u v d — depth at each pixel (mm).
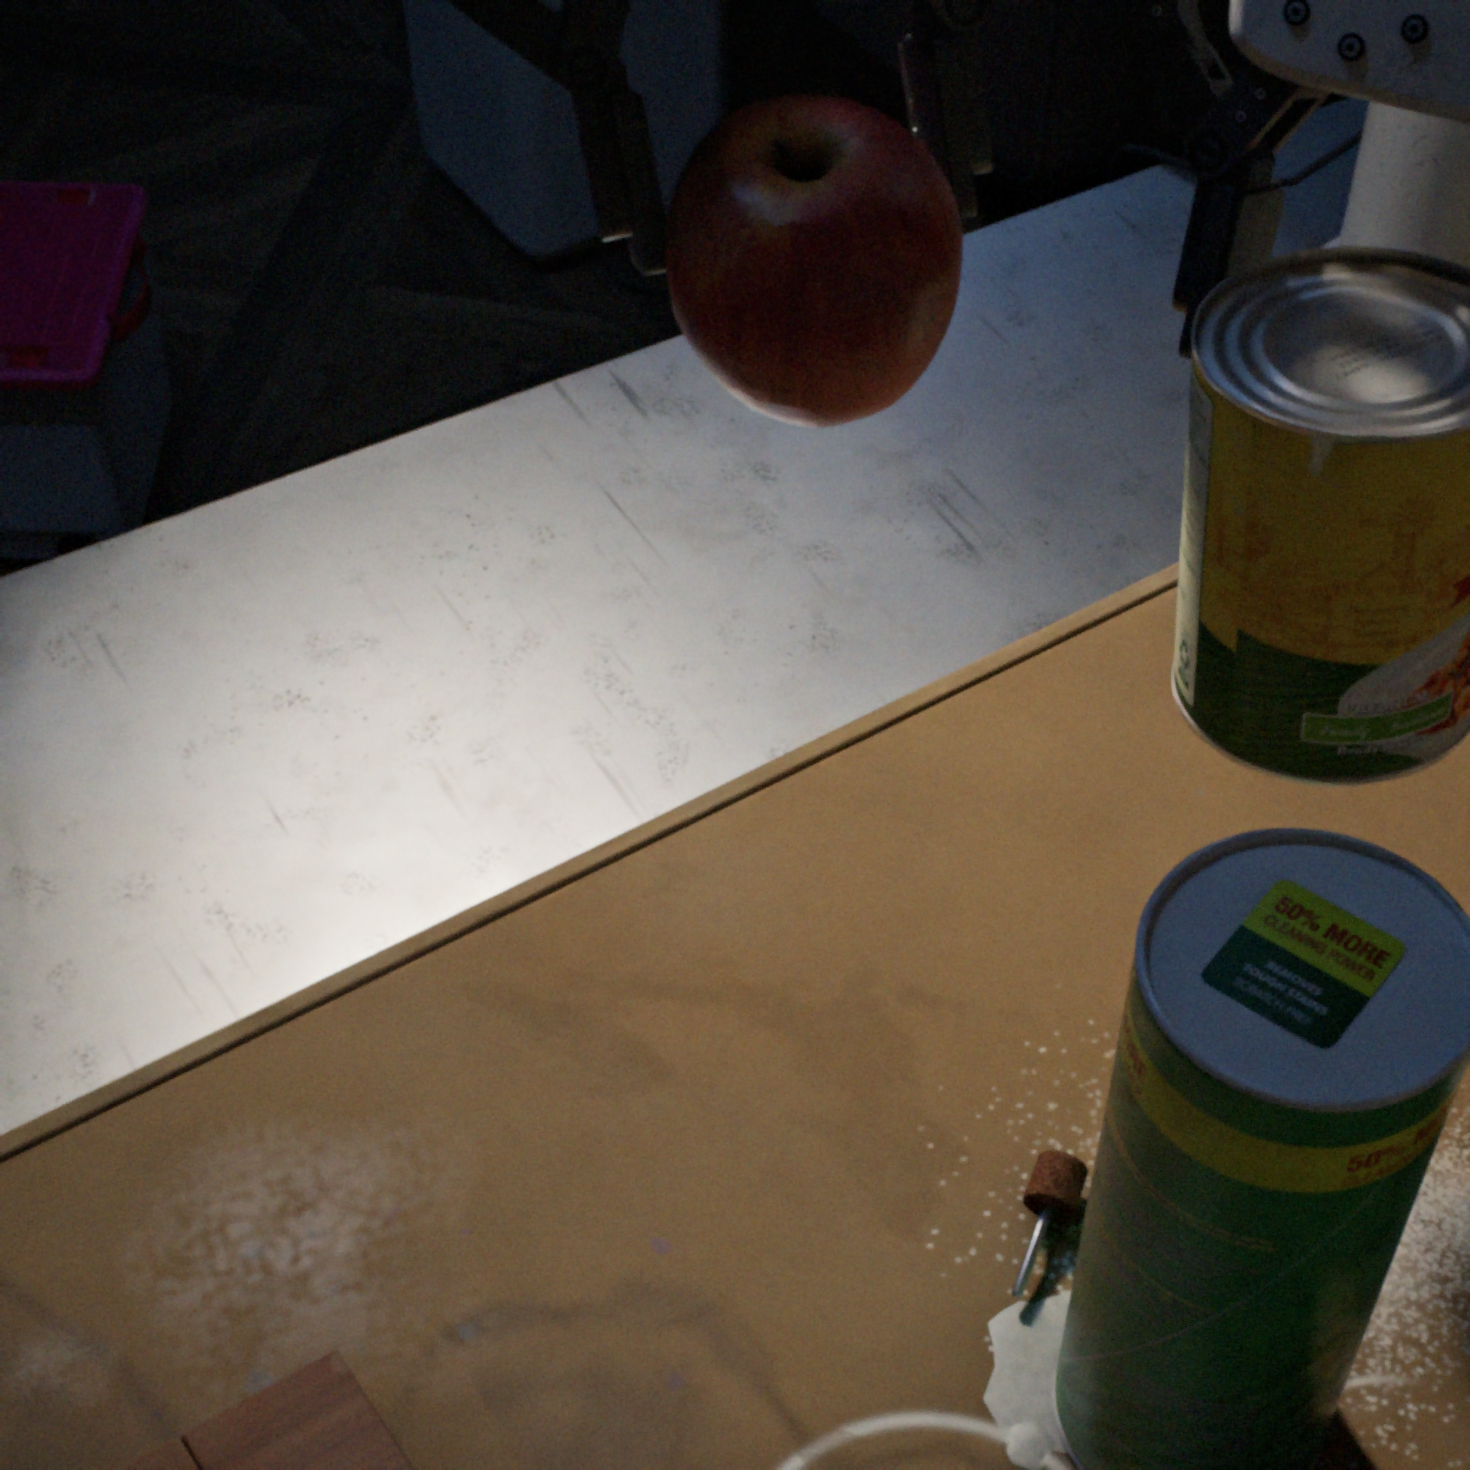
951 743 739
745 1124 652
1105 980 687
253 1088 652
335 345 2164
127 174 2302
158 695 966
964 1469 594
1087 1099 662
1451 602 562
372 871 917
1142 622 775
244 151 2332
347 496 1041
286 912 903
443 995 673
